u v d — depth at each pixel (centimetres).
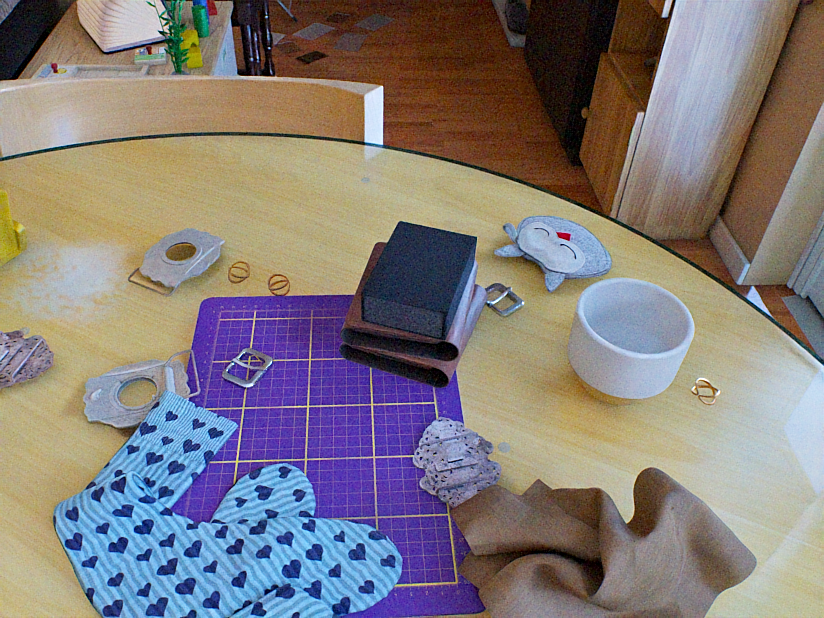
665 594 44.5
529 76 271.9
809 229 176.1
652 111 172.8
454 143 234.5
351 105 88.8
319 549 47.7
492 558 47.1
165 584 45.4
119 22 158.8
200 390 58.0
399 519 50.2
